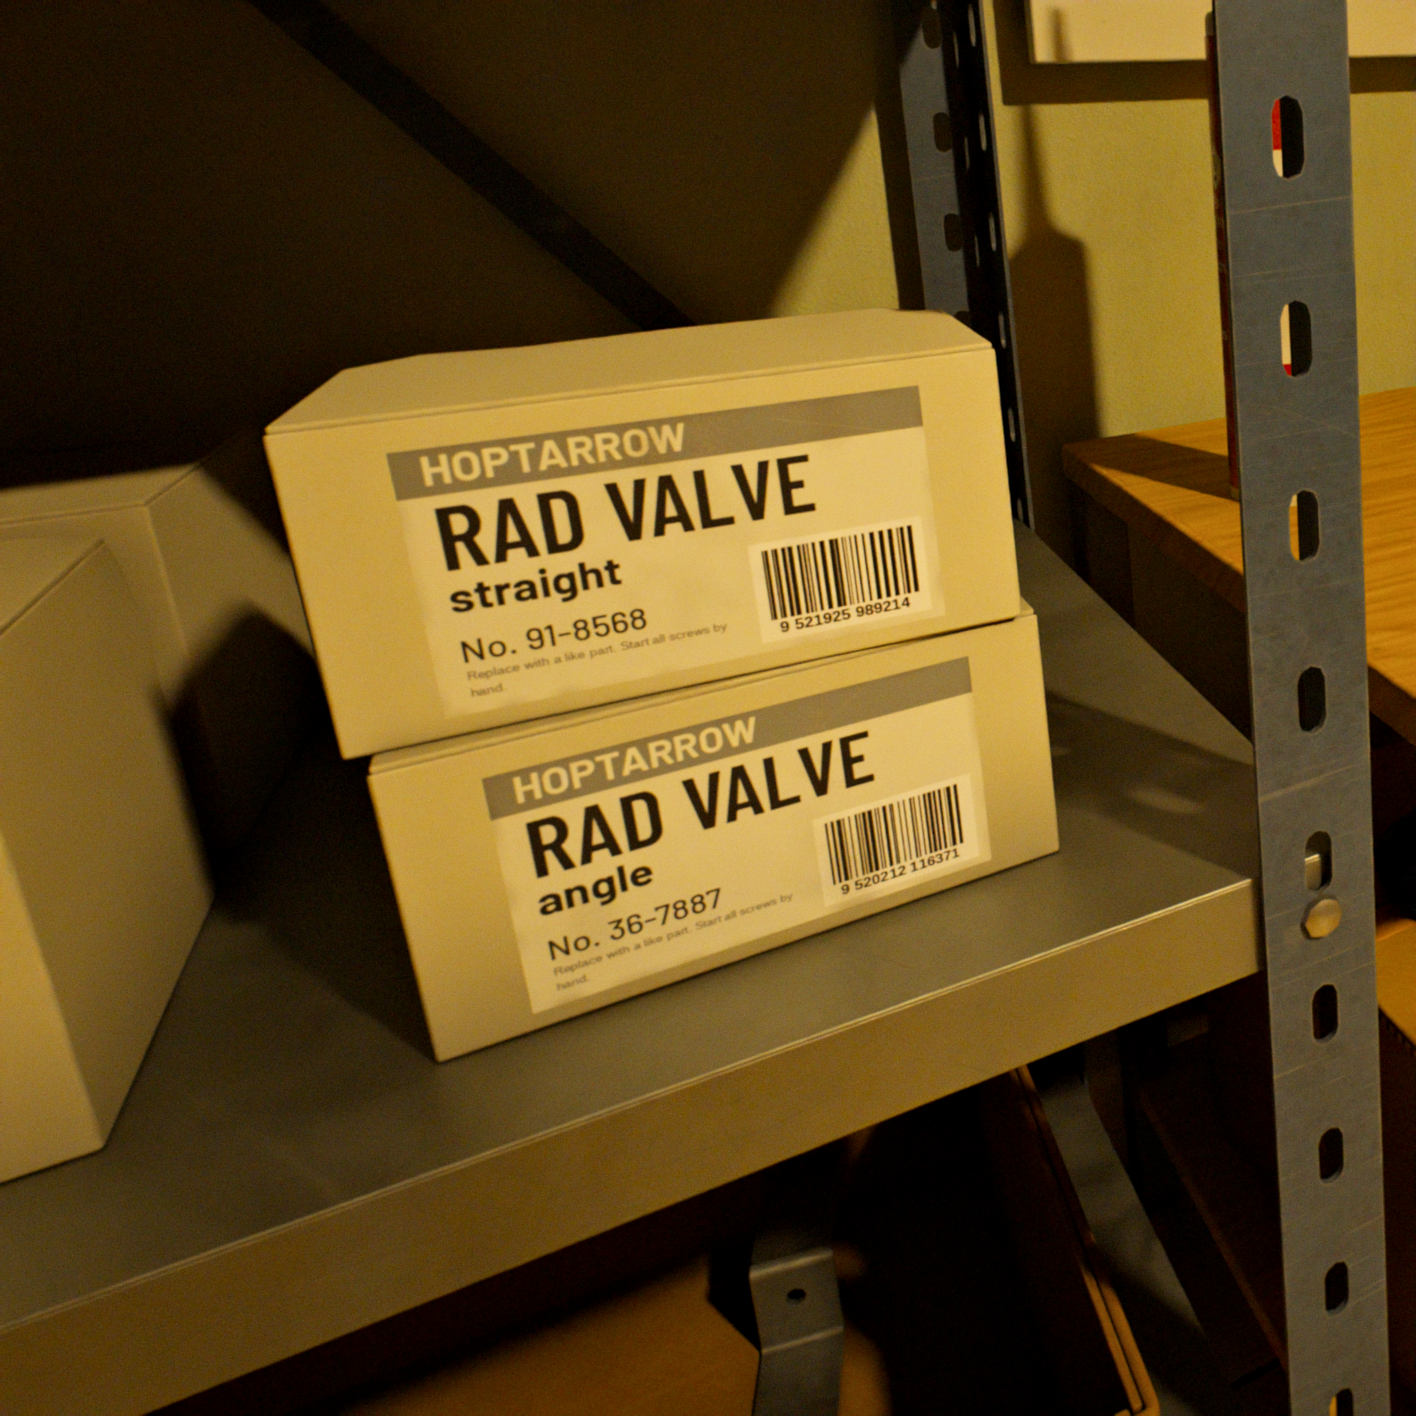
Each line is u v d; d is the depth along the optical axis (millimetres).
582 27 563
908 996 305
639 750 297
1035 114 668
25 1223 250
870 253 641
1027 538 629
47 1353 232
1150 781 398
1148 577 755
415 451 268
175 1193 256
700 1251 621
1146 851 361
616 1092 278
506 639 283
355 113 530
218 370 524
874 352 314
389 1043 296
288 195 524
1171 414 741
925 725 333
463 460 272
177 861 333
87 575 309
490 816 284
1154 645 765
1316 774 345
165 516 364
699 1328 585
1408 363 817
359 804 402
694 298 606
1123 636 508
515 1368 569
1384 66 766
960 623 331
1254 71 296
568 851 293
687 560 297
